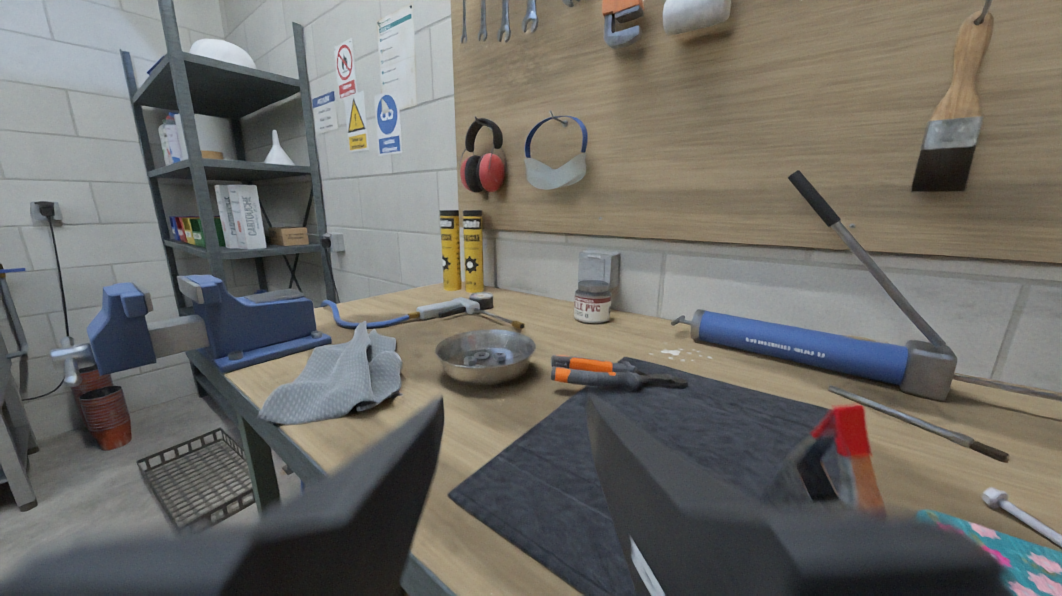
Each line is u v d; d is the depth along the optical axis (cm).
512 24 90.0
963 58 46.2
